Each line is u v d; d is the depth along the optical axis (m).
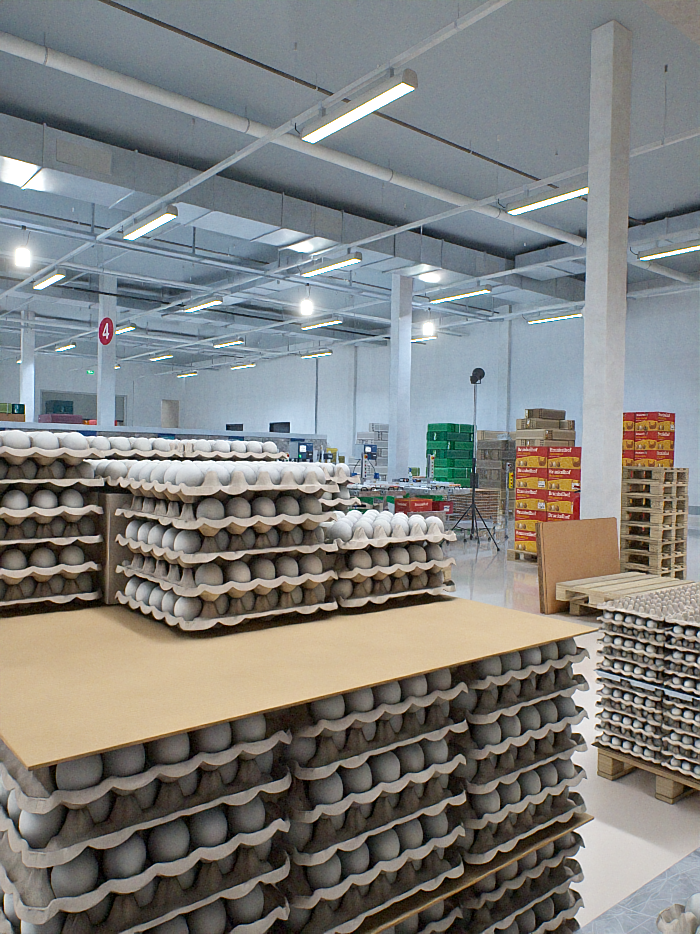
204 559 1.084
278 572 1.193
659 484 7.201
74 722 0.747
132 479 1.231
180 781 0.774
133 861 0.717
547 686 1.159
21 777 0.711
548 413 16.426
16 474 1.214
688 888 0.972
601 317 7.173
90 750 0.678
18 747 0.682
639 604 3.138
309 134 7.297
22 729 0.726
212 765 0.775
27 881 0.701
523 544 9.557
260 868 0.819
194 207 10.578
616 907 0.927
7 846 0.763
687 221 12.167
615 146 7.163
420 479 14.640
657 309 17.207
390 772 0.930
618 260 7.240
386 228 12.825
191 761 0.747
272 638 1.101
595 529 6.937
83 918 0.702
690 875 1.002
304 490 1.197
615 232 7.196
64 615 1.223
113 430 12.839
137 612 1.257
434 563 1.395
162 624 1.175
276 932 0.875
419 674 0.946
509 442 17.354
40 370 31.868
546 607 6.374
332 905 0.909
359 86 6.800
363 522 1.330
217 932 0.779
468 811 1.063
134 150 9.926
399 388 14.600
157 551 1.147
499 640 1.117
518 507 9.633
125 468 1.352
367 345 24.567
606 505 7.197
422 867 1.003
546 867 1.161
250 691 0.855
